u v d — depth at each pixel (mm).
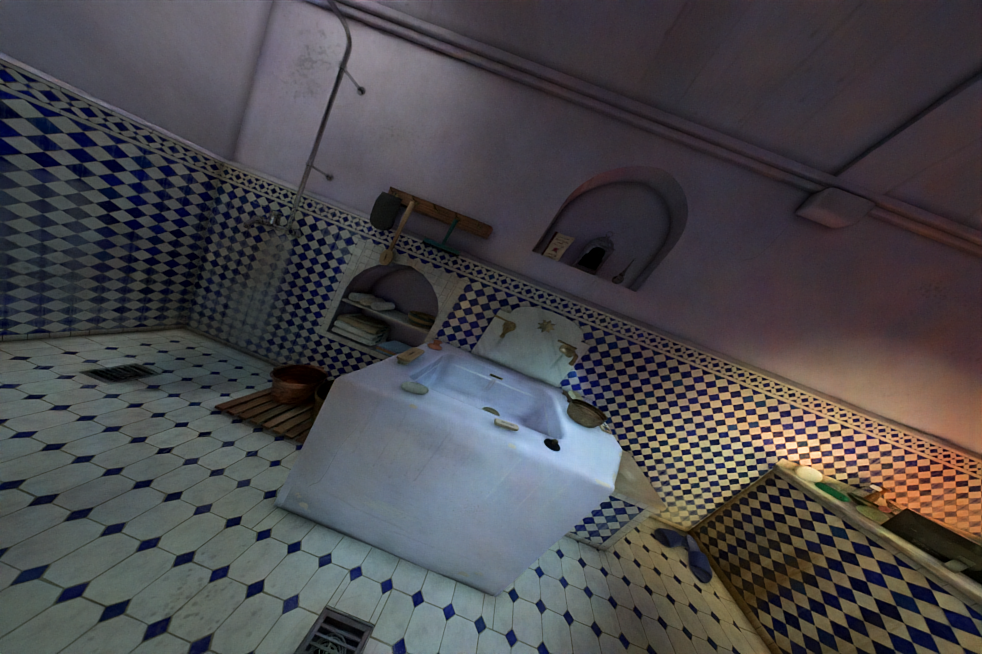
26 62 746
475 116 1092
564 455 691
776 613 1006
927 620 755
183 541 650
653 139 1037
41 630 468
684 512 1434
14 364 923
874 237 1035
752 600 1083
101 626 495
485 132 1103
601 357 1253
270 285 1370
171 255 1269
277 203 1246
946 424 1191
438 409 672
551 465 640
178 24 918
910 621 775
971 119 777
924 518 890
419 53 1056
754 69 857
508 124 1085
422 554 783
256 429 1044
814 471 1189
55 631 472
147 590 556
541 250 1337
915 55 744
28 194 858
